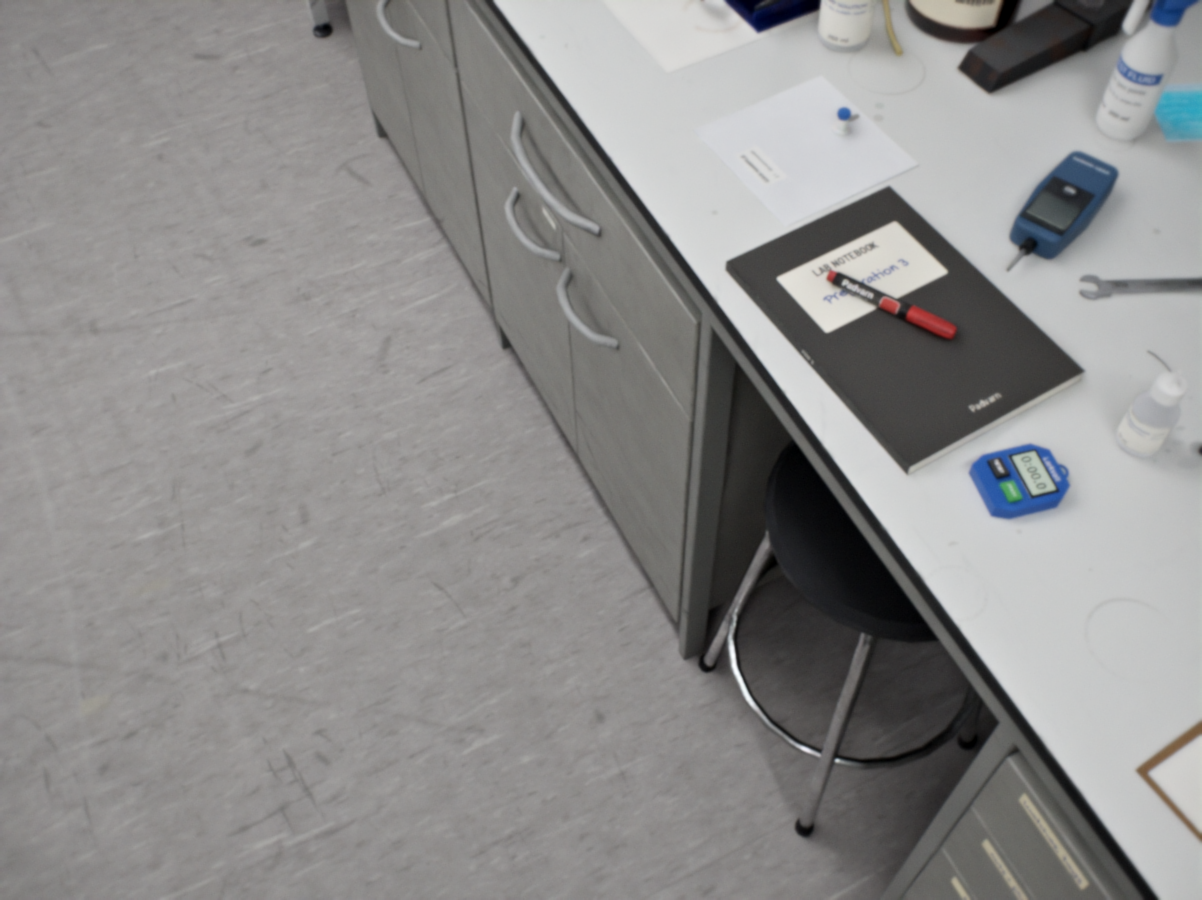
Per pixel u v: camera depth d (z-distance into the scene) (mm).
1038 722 944
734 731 1934
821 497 1455
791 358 1159
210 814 1880
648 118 1362
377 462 2252
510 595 2085
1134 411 1053
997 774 1059
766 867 1811
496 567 2117
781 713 1949
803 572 1401
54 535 2179
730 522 1734
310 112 2826
